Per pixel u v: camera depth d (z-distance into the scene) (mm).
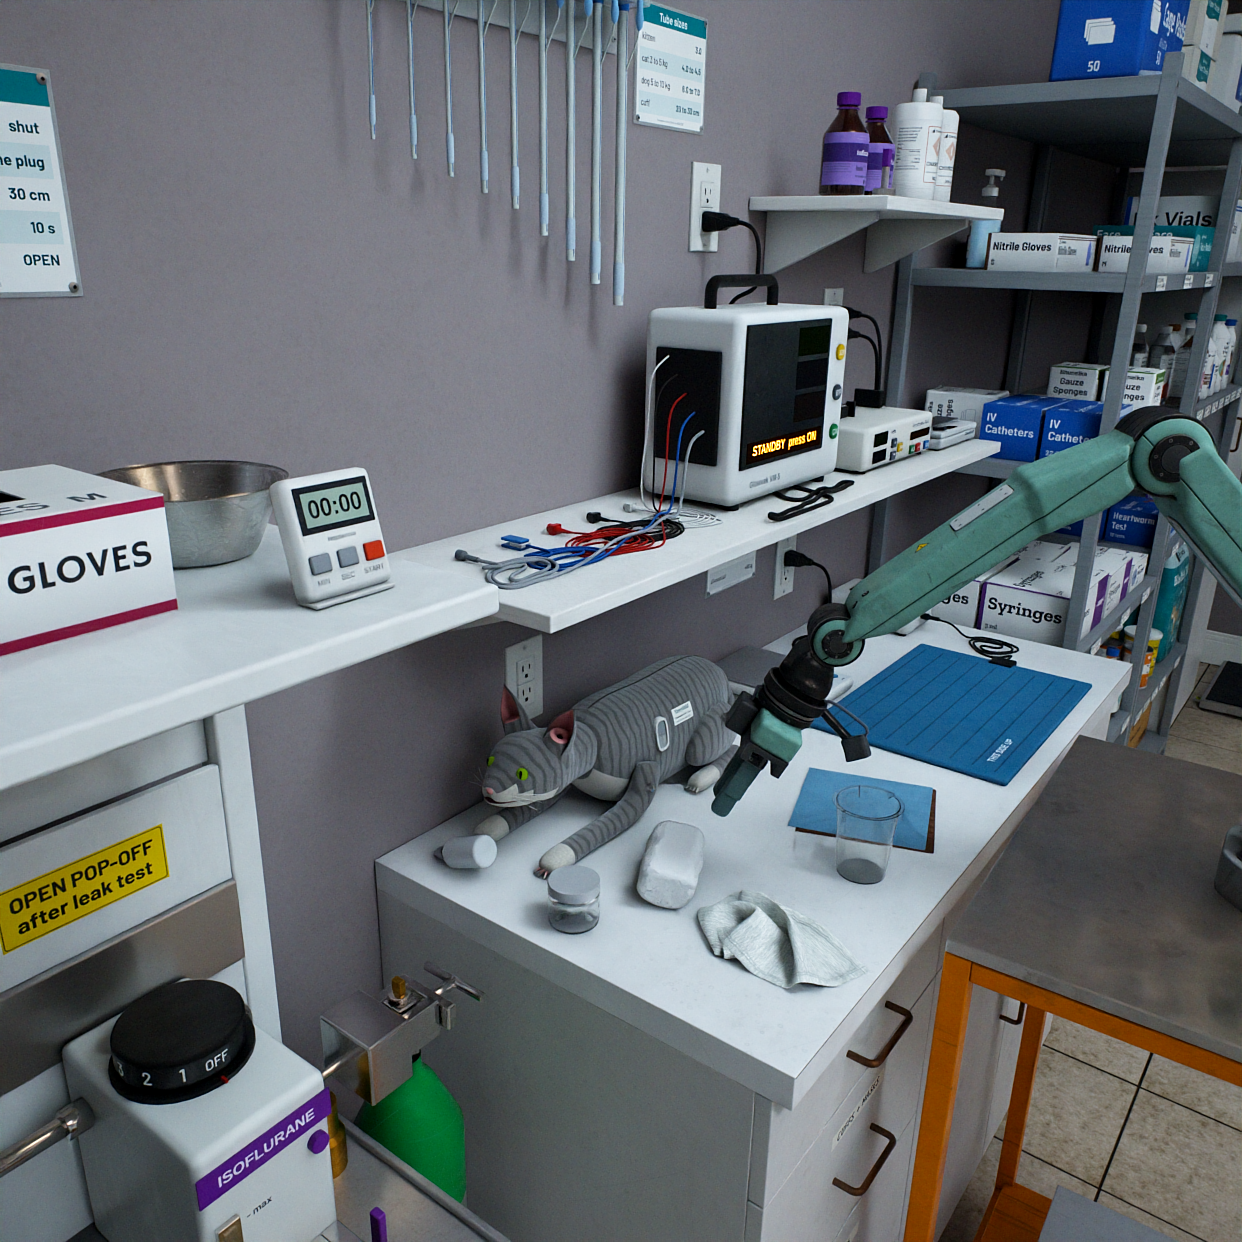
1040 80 2404
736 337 1255
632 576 1071
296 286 974
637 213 1349
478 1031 1182
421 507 1160
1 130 753
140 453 889
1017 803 1376
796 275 1709
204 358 917
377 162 1016
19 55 754
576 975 1053
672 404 1325
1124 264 2008
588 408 1356
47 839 775
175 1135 730
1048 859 1174
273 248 947
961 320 2338
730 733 1417
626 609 1526
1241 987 975
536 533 1224
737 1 1422
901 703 1651
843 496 1442
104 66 801
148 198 849
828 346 1427
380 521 1117
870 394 1758
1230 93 2301
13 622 542
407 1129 988
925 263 2112
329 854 1163
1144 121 2001
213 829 891
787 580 1911
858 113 1757
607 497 1407
